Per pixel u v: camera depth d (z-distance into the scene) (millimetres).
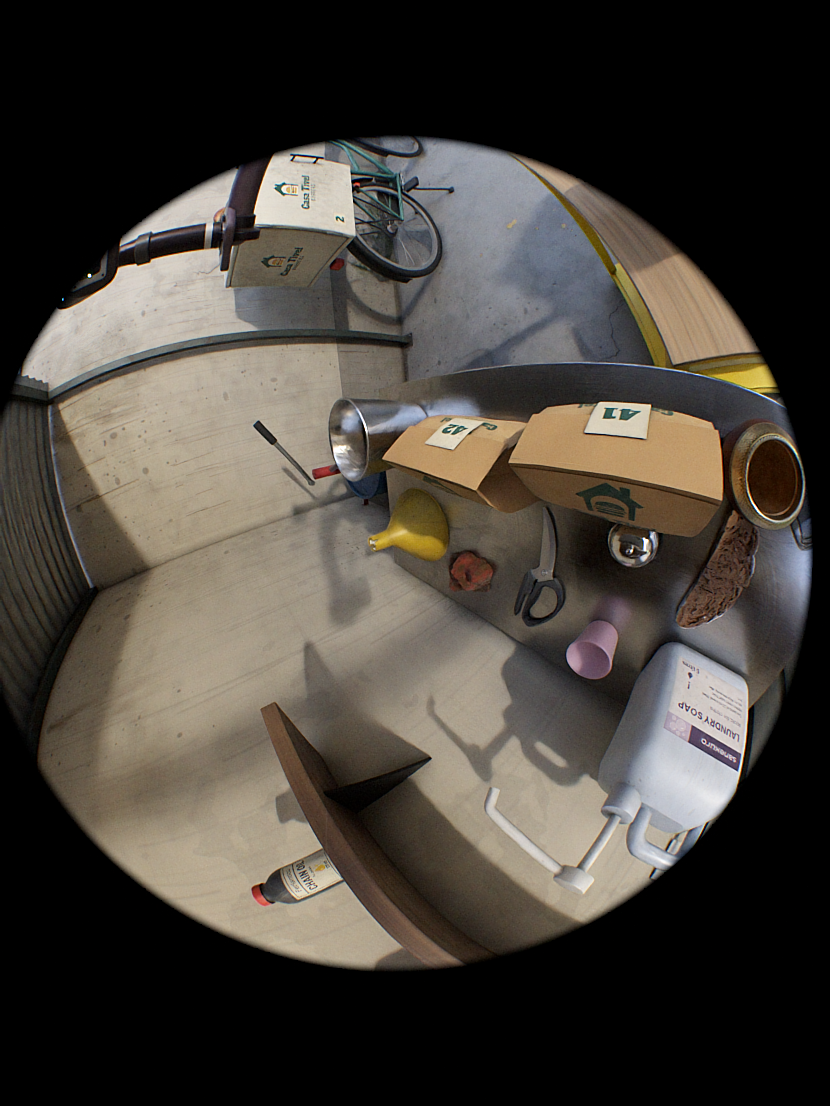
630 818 114
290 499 1432
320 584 825
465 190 521
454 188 540
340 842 135
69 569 671
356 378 1373
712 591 182
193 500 1096
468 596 617
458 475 264
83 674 429
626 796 134
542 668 473
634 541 243
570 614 397
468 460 265
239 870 169
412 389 511
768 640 107
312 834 243
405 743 378
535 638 481
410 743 378
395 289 1226
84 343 424
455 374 411
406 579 813
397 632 618
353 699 463
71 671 423
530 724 374
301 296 972
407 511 611
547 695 417
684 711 154
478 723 395
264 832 234
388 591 767
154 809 210
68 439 566
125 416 734
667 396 174
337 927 114
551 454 177
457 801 282
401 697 461
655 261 96
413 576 825
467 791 294
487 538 506
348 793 222
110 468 768
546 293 676
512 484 314
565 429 177
